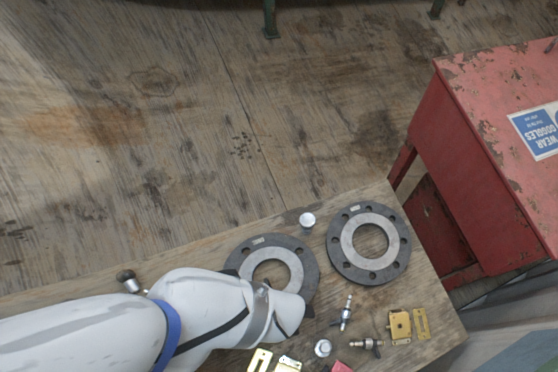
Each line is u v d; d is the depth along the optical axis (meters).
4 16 1.472
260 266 0.664
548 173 0.679
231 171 1.465
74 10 1.552
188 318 0.306
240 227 0.682
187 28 1.678
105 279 0.589
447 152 0.786
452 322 0.730
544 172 0.677
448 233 1.111
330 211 0.749
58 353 0.217
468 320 1.187
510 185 0.642
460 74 0.718
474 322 1.129
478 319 1.117
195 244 0.646
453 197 0.826
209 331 0.321
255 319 0.356
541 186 0.661
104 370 0.229
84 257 1.211
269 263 0.671
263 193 1.468
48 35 1.484
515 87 0.753
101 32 1.546
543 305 0.830
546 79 0.795
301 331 0.640
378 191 0.803
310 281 0.664
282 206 1.469
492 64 0.761
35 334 0.219
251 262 0.645
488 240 0.763
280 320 0.389
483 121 0.684
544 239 0.615
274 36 1.807
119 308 0.247
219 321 0.327
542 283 1.184
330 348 0.583
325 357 0.634
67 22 1.524
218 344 0.341
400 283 0.730
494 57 0.772
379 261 0.718
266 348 0.613
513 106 0.727
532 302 0.887
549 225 0.629
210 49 1.671
